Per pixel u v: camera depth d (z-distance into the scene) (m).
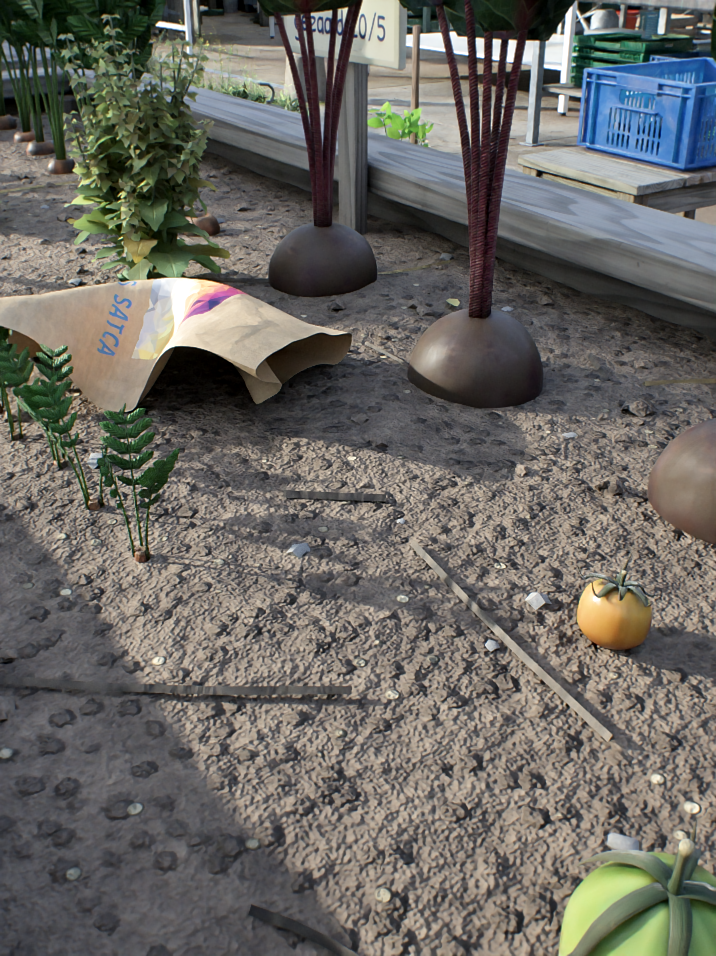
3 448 0.448
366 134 0.732
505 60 0.455
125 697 0.305
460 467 0.438
